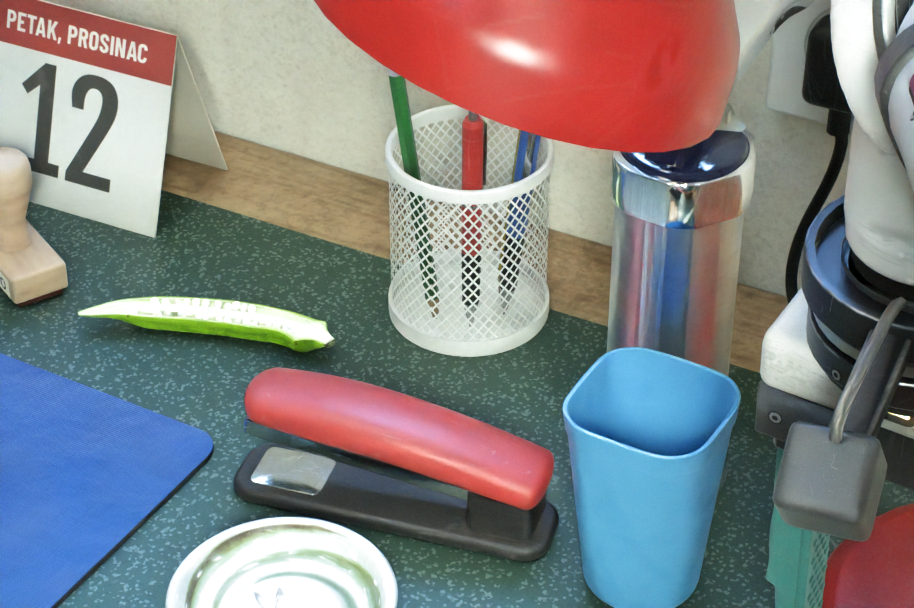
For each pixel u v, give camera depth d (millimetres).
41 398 1041
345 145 1212
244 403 1043
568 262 1138
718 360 934
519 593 936
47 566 946
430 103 1167
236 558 934
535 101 600
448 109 1077
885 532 941
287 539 940
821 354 620
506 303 1087
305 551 939
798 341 634
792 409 647
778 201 1092
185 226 1166
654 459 856
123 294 1116
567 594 935
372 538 965
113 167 1159
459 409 1038
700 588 938
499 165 1096
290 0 1176
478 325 1089
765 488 991
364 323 1095
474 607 929
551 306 1107
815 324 623
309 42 1185
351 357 1072
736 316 1099
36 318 1099
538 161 1074
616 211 905
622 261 910
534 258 1057
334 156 1221
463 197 1016
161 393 1050
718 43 630
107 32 1141
